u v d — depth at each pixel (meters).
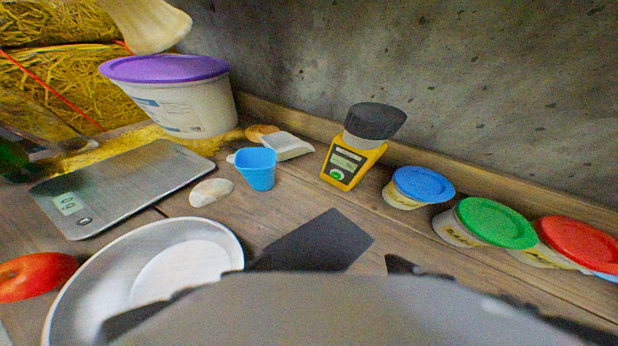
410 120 0.319
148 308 0.068
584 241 0.226
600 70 0.180
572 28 0.171
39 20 0.315
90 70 0.381
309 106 0.415
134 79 0.284
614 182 0.241
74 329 0.154
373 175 0.381
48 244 0.242
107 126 0.471
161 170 0.332
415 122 0.317
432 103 0.280
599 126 0.209
